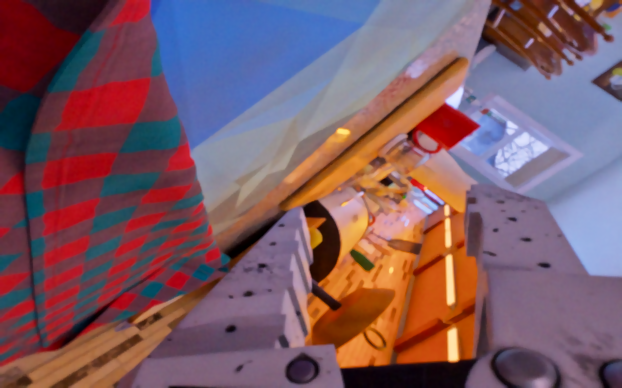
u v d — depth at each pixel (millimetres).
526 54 2828
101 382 466
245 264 85
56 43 86
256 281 78
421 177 1120
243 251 680
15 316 228
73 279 235
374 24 197
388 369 52
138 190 172
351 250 1157
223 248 575
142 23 80
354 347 849
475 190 103
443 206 2746
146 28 83
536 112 4553
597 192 3852
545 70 2746
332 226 789
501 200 96
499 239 79
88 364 475
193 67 129
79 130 105
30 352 345
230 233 496
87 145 116
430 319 1011
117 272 286
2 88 87
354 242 975
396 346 950
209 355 54
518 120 4694
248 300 72
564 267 67
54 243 173
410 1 201
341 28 176
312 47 174
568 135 4498
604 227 3076
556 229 80
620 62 4188
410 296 1316
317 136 330
